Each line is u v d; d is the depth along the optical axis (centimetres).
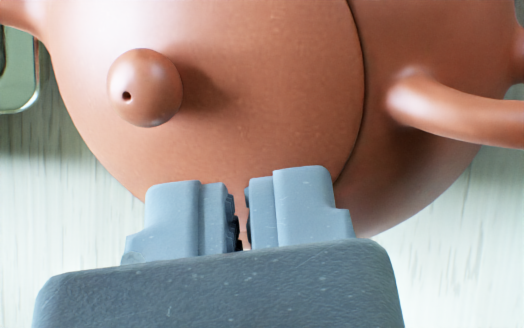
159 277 13.0
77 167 36.4
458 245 31.6
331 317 12.2
